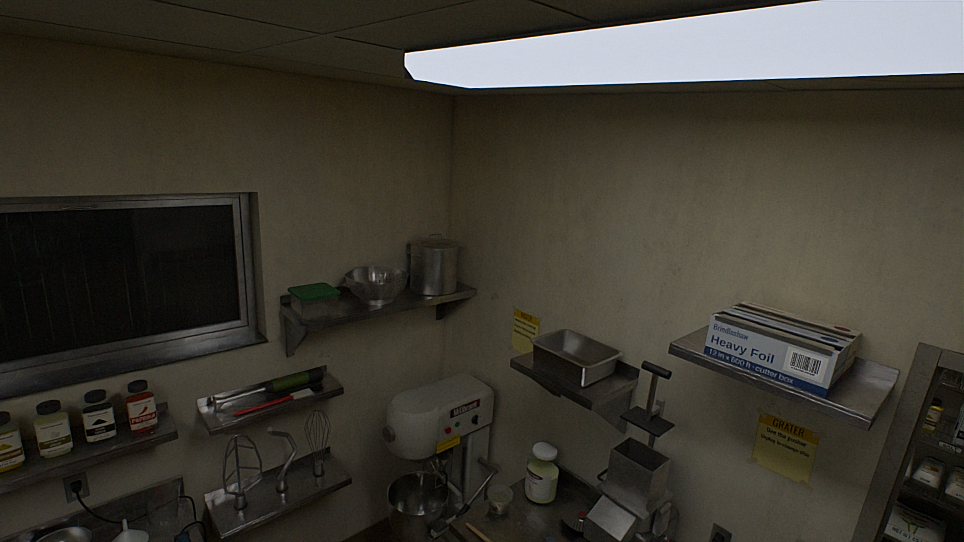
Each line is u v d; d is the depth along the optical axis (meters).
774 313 1.596
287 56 1.550
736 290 1.703
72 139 1.665
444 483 2.520
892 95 1.329
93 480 1.965
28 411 1.770
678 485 1.976
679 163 1.792
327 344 2.526
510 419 2.692
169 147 1.856
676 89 1.669
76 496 1.934
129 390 1.869
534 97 2.256
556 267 2.297
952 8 0.505
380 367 2.795
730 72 0.794
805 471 1.617
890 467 1.436
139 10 1.005
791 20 0.609
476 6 0.773
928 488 2.899
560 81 1.078
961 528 3.103
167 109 1.822
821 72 0.735
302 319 2.138
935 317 1.326
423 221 2.741
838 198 1.450
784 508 1.684
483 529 2.123
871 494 1.480
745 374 1.418
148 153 1.817
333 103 2.233
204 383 2.160
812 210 1.503
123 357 2.021
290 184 2.195
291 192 2.206
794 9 0.605
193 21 1.081
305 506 2.688
